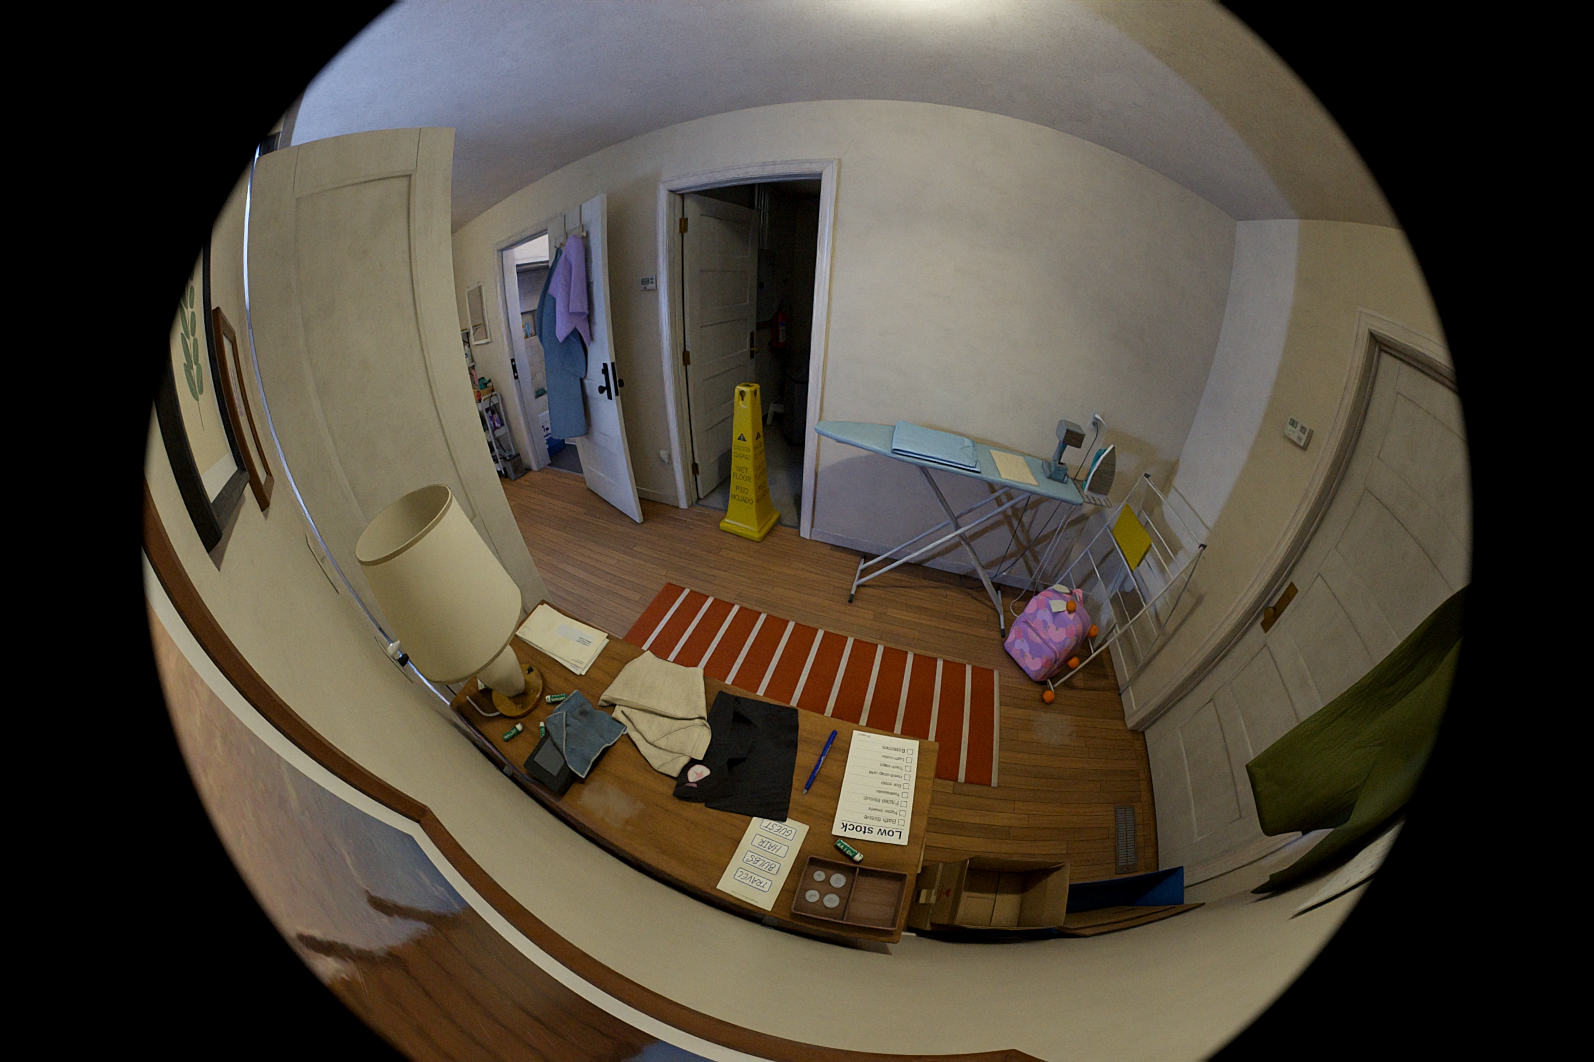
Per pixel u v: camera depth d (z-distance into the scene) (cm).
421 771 14.5
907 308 147.8
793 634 177.7
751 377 282.5
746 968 15.0
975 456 151.0
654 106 88.9
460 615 38.2
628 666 68.1
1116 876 71.0
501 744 50.4
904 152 104.8
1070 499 130.2
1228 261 68.2
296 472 22.2
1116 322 115.5
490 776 36.4
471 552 41.5
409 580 30.9
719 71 68.7
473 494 69.8
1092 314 118.7
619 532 231.7
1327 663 31.1
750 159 121.3
